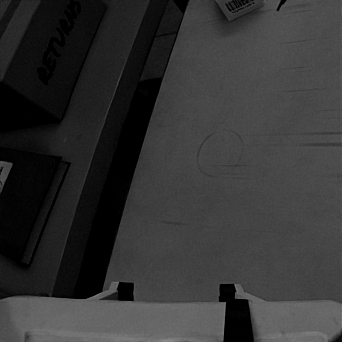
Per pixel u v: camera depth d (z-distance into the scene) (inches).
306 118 18.83
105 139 21.62
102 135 21.40
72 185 21.97
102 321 7.29
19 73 21.82
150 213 20.73
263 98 20.41
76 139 23.43
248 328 6.80
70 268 19.50
